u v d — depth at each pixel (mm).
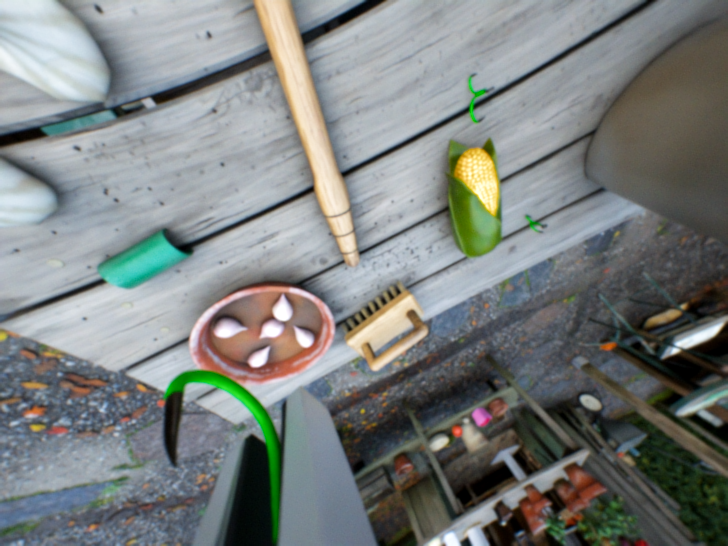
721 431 5231
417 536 3463
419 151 288
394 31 227
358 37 221
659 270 2506
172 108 208
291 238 293
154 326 299
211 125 219
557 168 369
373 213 310
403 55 237
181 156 224
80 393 1241
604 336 3043
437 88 261
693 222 301
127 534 1954
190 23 191
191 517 2152
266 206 266
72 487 1538
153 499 1851
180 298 290
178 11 188
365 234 323
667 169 293
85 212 227
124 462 1574
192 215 249
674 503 4459
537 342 2640
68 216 226
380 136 265
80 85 174
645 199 328
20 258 233
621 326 3010
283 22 184
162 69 197
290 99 209
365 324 367
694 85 281
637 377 4289
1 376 1104
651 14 300
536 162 360
